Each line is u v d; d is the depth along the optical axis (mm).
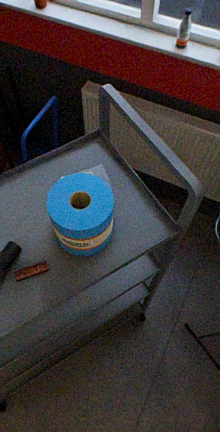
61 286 1005
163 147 944
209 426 1993
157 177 2384
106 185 943
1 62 2343
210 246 2571
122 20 1758
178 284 2427
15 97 2363
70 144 1256
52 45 1997
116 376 2136
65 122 2569
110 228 990
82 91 2021
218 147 1867
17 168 1201
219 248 2562
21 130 2712
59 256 1053
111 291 1379
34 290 1000
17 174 1214
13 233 1096
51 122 2657
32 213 1132
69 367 2167
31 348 1247
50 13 1804
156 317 2314
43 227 1105
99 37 1796
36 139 2982
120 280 1402
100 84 2073
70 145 1261
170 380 2119
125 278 1406
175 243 1161
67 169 1222
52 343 1659
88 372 2150
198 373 2136
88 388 2105
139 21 1718
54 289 1001
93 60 1944
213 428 1988
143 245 1067
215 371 2140
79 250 1004
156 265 1432
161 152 936
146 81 1889
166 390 2092
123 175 1204
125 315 2130
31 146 2846
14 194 1172
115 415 2030
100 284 1395
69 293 994
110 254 1054
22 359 1625
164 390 2092
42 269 1020
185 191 2573
